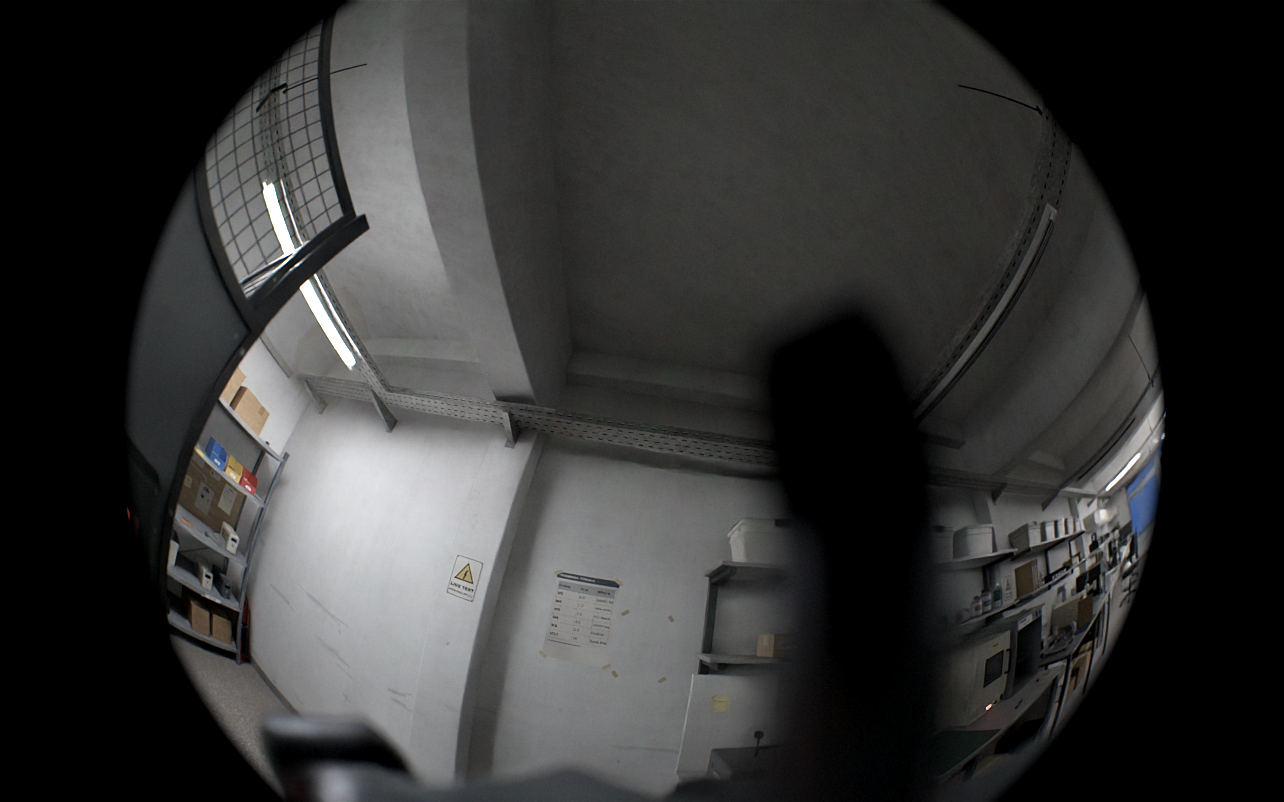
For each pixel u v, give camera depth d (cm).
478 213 79.9
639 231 137.3
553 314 160.5
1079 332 55.0
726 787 13.2
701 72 70.2
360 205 116.1
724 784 13.8
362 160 90.9
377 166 97.5
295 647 82.2
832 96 64.2
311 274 39.4
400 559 134.4
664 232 136.1
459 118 52.1
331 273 157.3
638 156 106.3
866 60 41.9
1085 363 53.3
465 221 82.1
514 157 81.3
